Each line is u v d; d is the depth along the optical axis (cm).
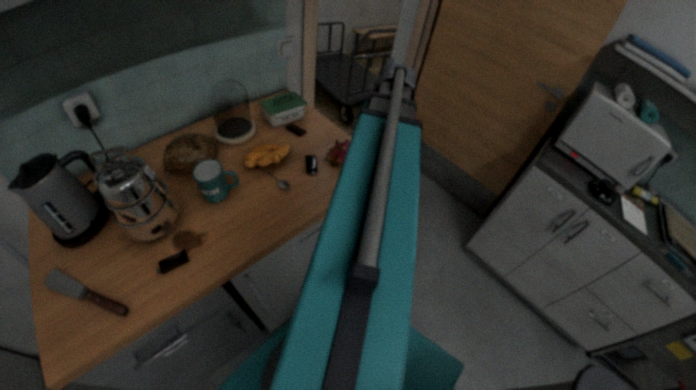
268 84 104.2
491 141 163.1
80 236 50.9
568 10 95.8
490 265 154.8
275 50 95.9
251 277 70.9
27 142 48.2
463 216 195.8
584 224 99.7
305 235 79.1
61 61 46.1
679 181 94.7
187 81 78.4
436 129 191.9
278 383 15.0
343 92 236.6
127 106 67.6
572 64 106.8
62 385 32.7
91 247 52.1
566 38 103.0
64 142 57.2
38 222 51.9
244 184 74.0
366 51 375.5
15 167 47.9
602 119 90.5
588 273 105.9
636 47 76.5
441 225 187.4
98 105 60.3
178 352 64.9
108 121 65.3
